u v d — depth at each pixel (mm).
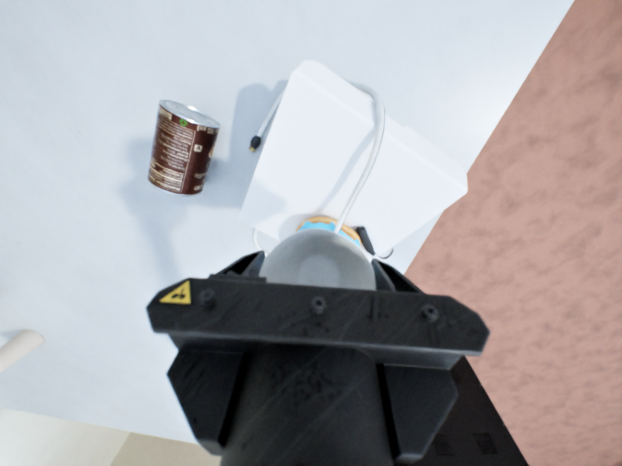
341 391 68
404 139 204
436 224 1361
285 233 320
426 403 78
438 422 74
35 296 531
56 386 722
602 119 1069
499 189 1245
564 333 1736
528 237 1373
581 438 2465
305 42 287
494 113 314
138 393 718
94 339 597
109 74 314
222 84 313
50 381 709
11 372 695
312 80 181
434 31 276
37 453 1264
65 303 537
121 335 584
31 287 517
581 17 909
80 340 602
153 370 653
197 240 436
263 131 331
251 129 338
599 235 1344
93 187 394
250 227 417
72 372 678
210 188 385
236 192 386
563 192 1237
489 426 1293
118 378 682
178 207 405
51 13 286
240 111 328
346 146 209
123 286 502
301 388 67
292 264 172
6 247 466
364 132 198
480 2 262
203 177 335
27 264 485
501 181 1225
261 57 297
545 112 1066
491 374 2016
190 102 325
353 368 75
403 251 425
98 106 334
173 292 74
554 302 1598
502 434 1253
